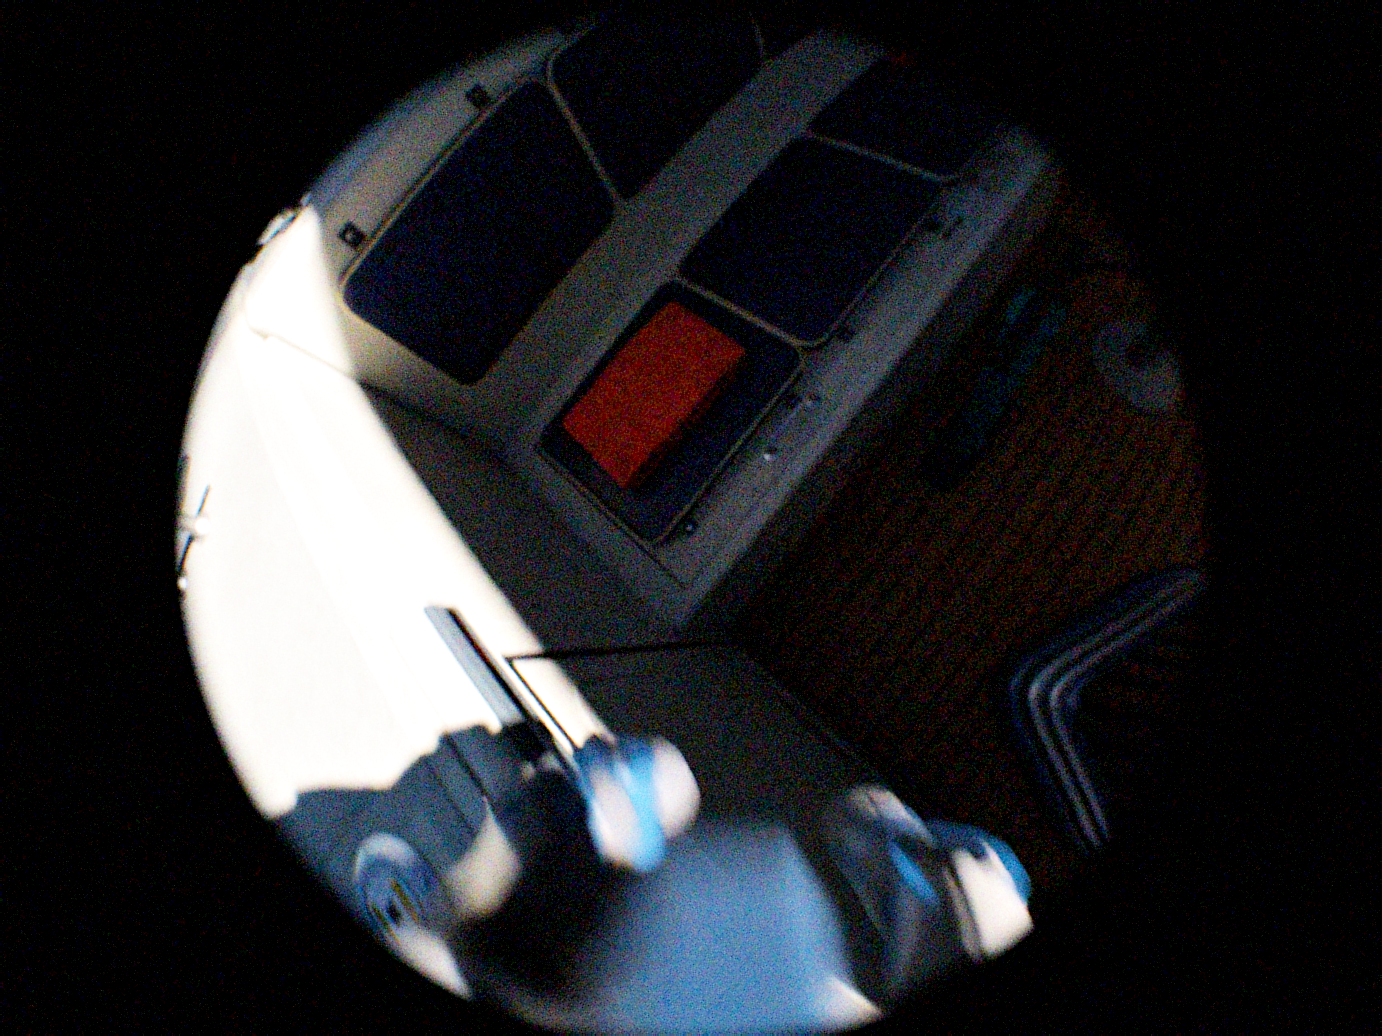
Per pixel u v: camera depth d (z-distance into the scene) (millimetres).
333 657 273
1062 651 770
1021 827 854
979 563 1000
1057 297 561
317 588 292
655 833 108
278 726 281
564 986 55
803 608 1101
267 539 327
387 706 250
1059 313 591
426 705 247
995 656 949
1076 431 987
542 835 77
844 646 1053
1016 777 881
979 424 902
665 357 754
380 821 237
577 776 108
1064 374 1020
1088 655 721
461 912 56
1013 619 953
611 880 107
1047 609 934
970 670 959
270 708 287
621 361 780
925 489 1072
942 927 65
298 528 314
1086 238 1059
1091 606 856
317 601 289
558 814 85
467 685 252
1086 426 981
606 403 770
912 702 983
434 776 230
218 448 402
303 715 273
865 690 1019
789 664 1082
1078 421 989
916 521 1063
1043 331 594
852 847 103
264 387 404
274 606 306
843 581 1086
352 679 264
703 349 735
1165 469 901
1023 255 1114
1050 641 817
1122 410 959
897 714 987
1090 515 943
